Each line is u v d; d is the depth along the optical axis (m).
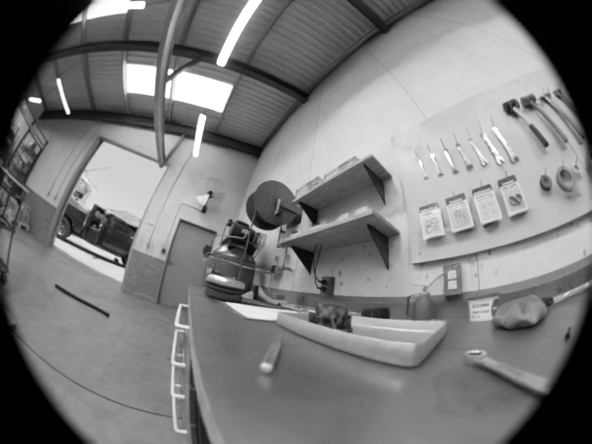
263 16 1.430
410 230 0.680
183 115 3.496
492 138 0.356
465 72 0.431
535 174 0.175
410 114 0.845
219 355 0.121
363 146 1.182
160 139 2.455
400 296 0.634
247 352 0.148
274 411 0.059
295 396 0.078
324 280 0.983
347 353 0.182
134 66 1.513
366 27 1.519
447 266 0.473
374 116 1.164
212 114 3.712
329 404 0.069
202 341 0.141
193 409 0.174
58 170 1.235
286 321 0.308
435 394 0.054
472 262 0.414
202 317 0.239
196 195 3.453
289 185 2.128
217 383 0.075
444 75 0.589
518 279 0.222
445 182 0.574
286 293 1.366
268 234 2.140
